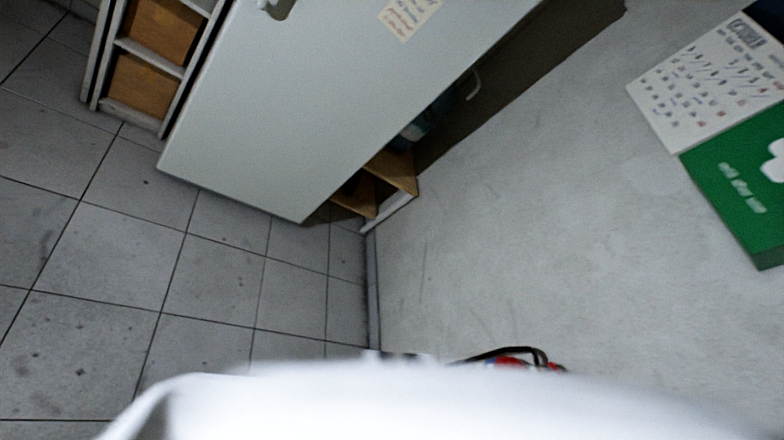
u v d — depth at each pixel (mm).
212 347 1152
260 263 1414
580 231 1061
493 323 1175
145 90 1231
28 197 1006
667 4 1099
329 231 1763
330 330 1494
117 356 977
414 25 907
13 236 945
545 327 1042
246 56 938
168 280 1155
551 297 1059
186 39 1106
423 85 1052
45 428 828
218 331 1187
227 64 951
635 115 1055
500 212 1310
